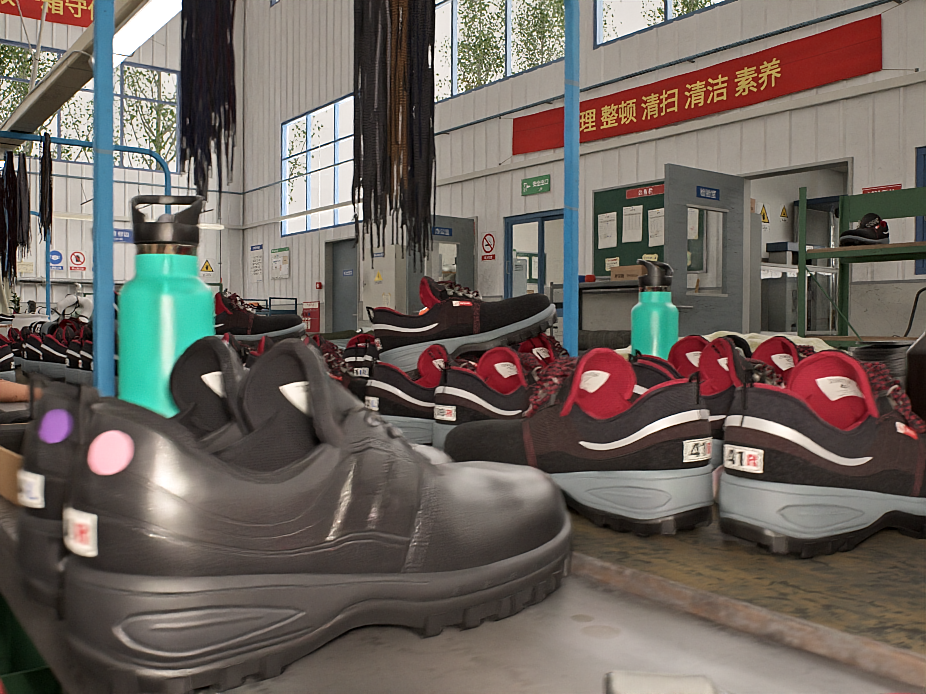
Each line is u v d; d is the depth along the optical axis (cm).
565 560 51.9
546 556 49.8
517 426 77.4
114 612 35.7
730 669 40.4
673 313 130.7
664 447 65.2
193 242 66.8
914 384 98.6
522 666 40.8
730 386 89.3
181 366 55.9
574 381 70.9
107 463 36.3
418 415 107.8
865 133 546.3
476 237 869.5
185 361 55.7
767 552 61.4
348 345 182.3
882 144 537.6
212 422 57.6
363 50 144.8
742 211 616.5
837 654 41.8
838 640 41.7
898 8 527.6
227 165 128.0
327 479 41.0
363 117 147.2
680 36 663.3
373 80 144.6
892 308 532.3
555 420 73.0
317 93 1144.3
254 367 46.2
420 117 150.5
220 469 37.7
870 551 61.8
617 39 717.9
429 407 108.7
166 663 36.0
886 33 534.0
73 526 36.9
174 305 64.6
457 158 896.3
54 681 160.2
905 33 523.8
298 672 39.9
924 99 516.1
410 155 152.9
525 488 50.8
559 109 767.4
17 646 197.7
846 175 955.3
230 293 1327.6
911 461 64.6
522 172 814.3
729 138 629.0
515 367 102.8
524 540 49.0
